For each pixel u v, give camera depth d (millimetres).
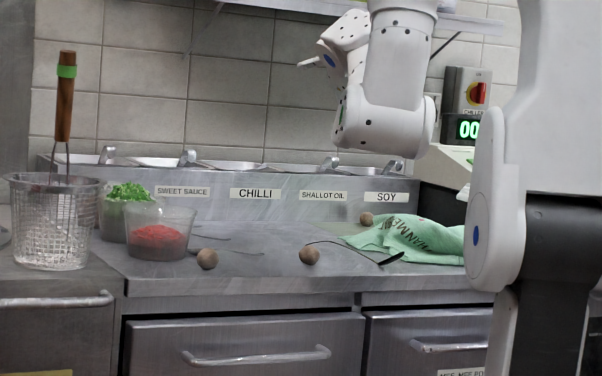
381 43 1321
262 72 2257
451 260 1783
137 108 2134
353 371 1656
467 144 2324
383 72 1324
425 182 2286
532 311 1387
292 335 1590
